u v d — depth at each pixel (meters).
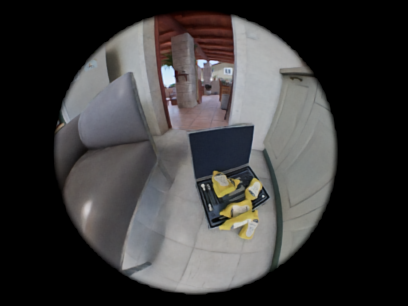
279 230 0.248
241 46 0.274
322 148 0.105
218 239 0.339
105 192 0.150
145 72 0.586
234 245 0.291
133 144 0.307
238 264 0.181
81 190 0.096
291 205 0.238
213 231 0.382
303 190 0.188
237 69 0.434
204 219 0.446
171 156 0.871
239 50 0.307
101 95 0.157
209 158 0.547
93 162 0.177
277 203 0.405
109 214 0.130
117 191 0.184
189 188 0.616
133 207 0.231
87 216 0.069
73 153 0.171
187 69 1.461
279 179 0.426
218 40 1.074
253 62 0.341
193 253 0.280
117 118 0.218
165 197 0.563
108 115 0.196
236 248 0.273
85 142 0.220
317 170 0.126
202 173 0.589
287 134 0.392
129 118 0.244
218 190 0.455
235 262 0.198
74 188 0.081
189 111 1.938
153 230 0.378
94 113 0.167
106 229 0.096
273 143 0.579
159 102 0.963
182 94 1.970
